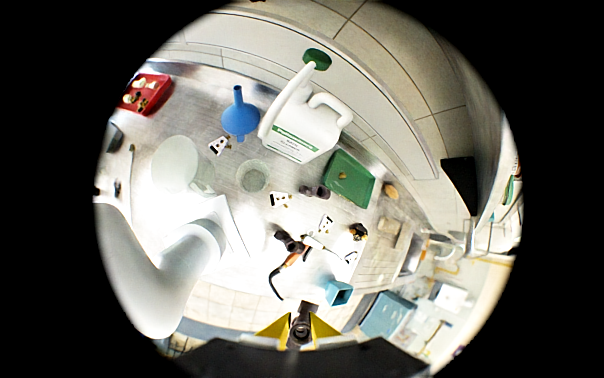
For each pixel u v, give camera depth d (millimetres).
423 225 878
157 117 171
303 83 140
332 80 177
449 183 304
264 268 349
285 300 1299
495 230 228
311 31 89
